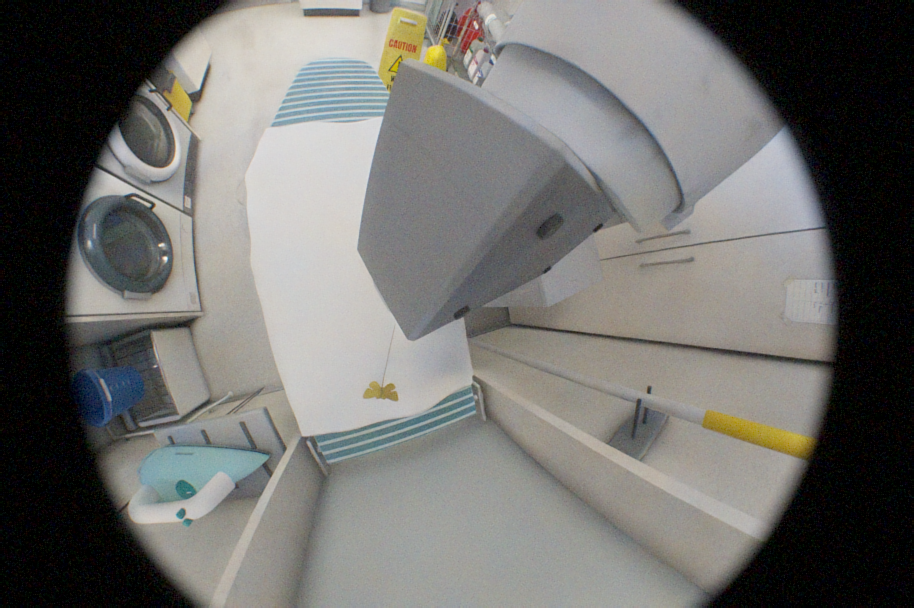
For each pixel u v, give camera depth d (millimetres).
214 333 781
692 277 386
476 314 1384
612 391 290
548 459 253
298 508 195
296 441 281
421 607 103
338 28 785
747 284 248
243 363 857
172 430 177
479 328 1397
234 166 738
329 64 240
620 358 539
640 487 119
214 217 732
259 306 890
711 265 329
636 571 84
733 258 270
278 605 69
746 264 242
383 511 233
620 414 325
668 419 255
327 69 242
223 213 754
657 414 261
